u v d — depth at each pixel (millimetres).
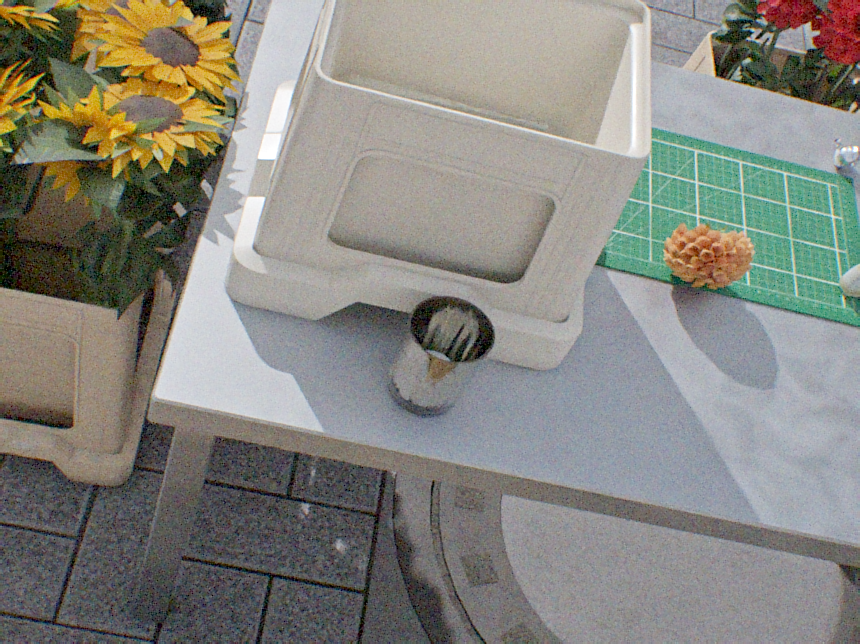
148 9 1227
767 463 1146
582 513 1685
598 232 1018
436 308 1058
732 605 1659
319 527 1574
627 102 1024
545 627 1570
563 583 1615
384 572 1560
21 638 1399
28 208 1442
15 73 1258
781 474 1142
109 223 1522
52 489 1514
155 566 1327
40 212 1512
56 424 1566
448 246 1079
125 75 1179
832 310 1282
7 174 1172
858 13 1563
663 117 1400
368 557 1568
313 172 990
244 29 2081
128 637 1435
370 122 944
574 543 1654
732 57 1866
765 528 1106
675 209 1312
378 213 1052
